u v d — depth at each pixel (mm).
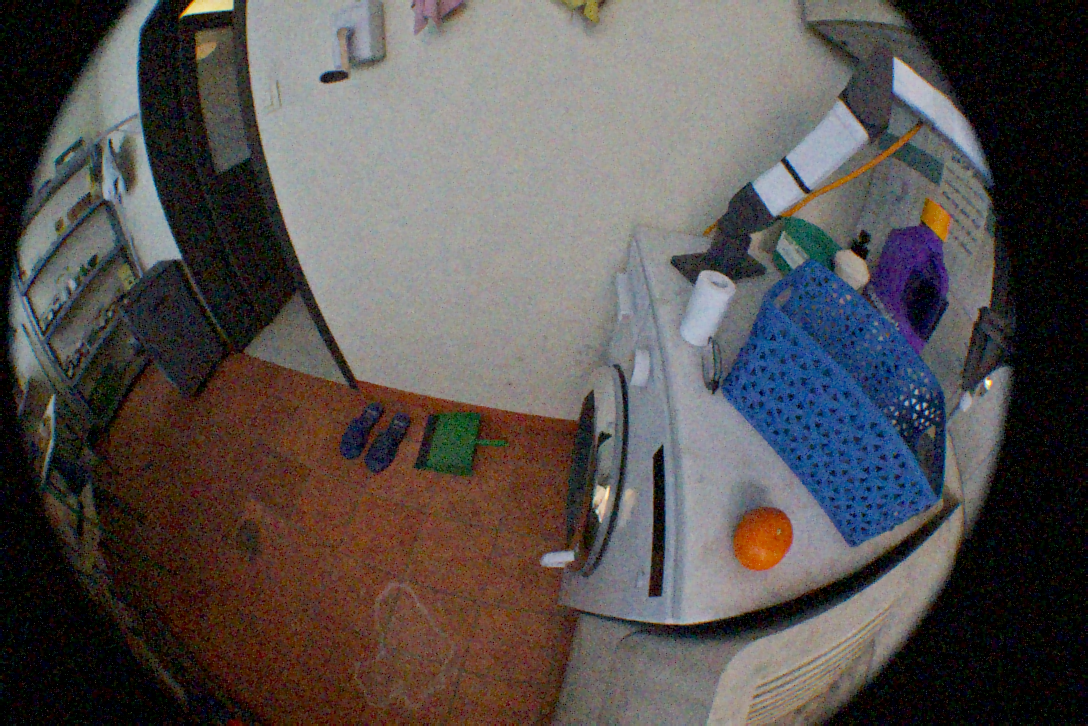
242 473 943
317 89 484
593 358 882
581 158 533
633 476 361
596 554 405
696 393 272
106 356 973
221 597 502
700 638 143
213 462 945
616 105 448
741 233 372
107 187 520
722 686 64
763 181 299
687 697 79
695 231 571
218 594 505
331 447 1097
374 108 517
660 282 409
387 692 427
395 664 517
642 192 549
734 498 190
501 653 579
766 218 317
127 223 946
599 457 435
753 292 396
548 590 737
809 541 139
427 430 1174
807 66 245
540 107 481
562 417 1117
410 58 437
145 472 758
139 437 899
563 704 364
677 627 258
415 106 510
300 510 879
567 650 578
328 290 922
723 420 246
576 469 768
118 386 991
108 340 1000
